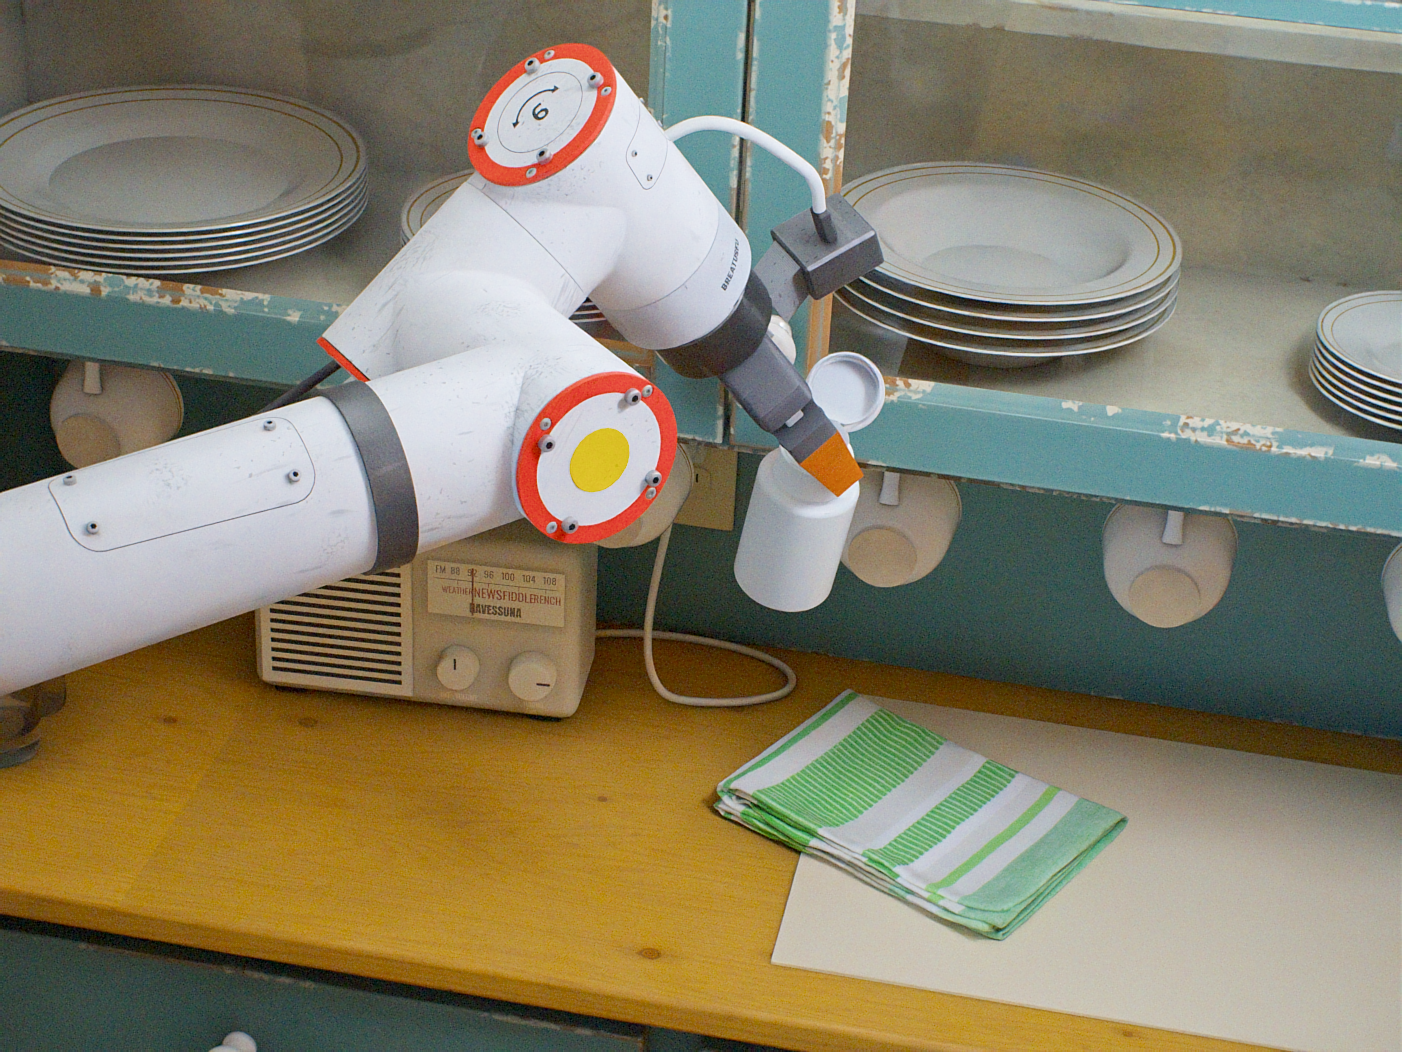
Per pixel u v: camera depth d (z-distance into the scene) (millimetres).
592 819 1754
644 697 1891
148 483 1021
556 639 1810
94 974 1697
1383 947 1671
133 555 1008
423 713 1858
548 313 1140
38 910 1662
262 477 1036
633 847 1729
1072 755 1848
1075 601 1889
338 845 1714
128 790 1757
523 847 1723
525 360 1101
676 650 1950
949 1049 1568
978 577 1896
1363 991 1630
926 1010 1596
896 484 1621
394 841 1721
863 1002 1600
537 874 1697
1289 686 1886
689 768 1813
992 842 1733
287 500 1038
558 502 1099
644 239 1202
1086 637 1901
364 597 1811
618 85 1172
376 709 1859
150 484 1021
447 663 1812
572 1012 1650
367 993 1658
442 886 1681
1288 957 1657
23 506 1004
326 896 1666
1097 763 1840
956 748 1824
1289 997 1621
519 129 1183
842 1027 1579
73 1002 1712
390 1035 1670
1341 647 1863
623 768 1809
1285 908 1702
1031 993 1612
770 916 1671
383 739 1826
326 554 1053
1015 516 1866
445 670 1815
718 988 1605
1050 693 1923
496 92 1206
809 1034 1583
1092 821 1747
